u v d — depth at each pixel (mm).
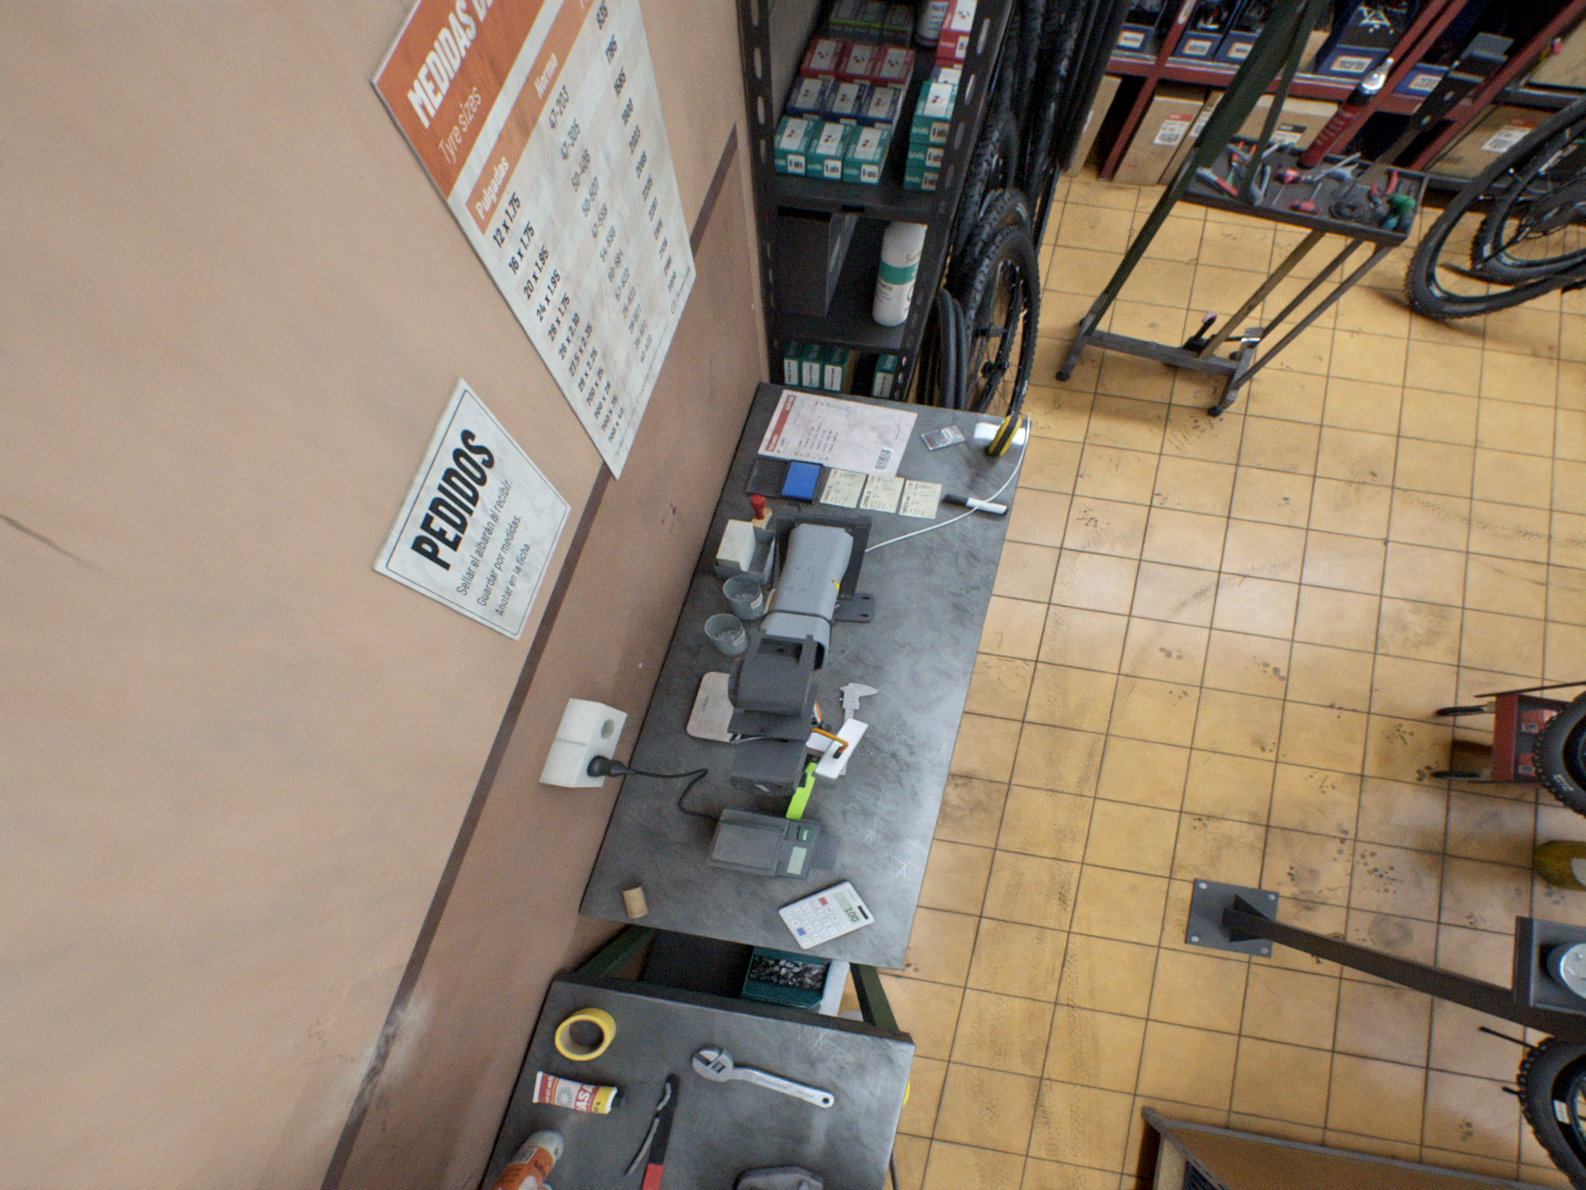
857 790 781
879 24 657
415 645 337
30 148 151
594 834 741
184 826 238
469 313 308
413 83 242
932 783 782
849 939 745
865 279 874
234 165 194
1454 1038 1512
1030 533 1780
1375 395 1868
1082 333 1820
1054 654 1708
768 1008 738
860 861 763
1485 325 1918
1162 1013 1525
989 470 869
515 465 377
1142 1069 1499
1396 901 1576
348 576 281
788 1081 685
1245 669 1698
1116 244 1979
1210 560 1763
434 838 408
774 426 883
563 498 449
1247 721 1669
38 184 154
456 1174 612
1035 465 1823
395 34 232
